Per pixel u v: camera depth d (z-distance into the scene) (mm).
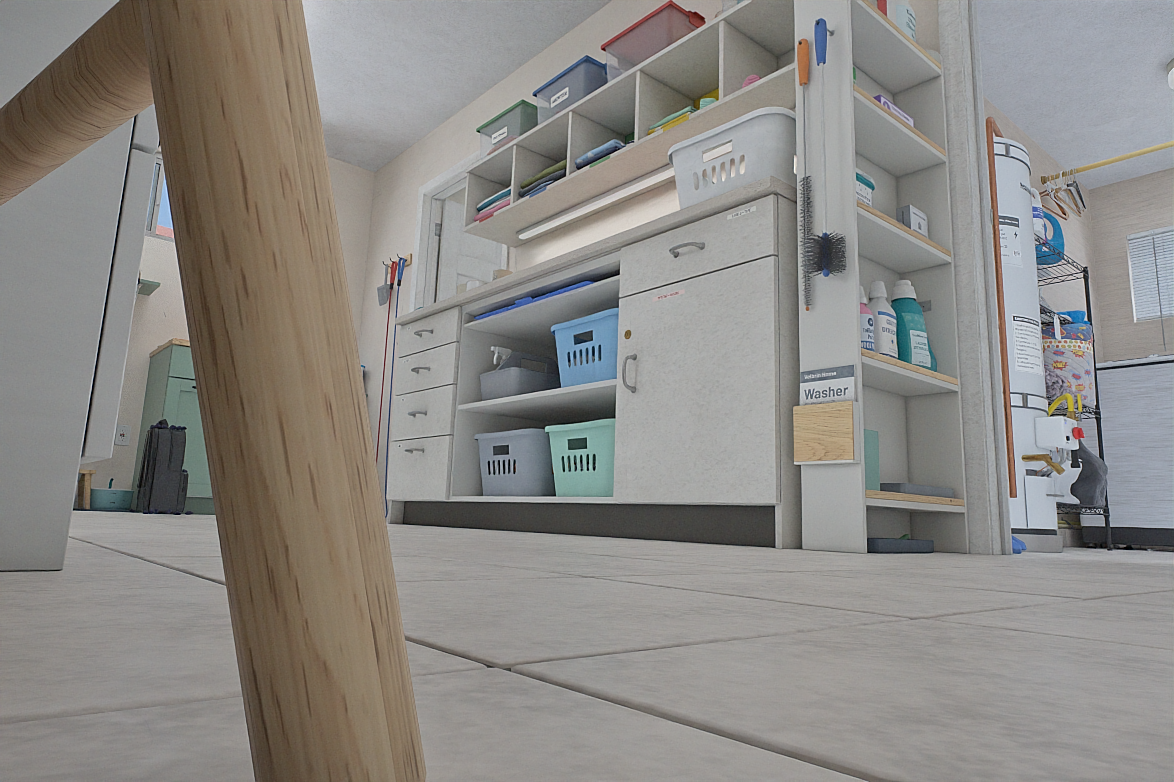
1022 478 2509
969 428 2017
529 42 3883
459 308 3028
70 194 575
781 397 1817
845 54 1854
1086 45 3741
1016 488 2430
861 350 1724
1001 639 371
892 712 214
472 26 3773
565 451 2490
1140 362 3938
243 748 160
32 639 276
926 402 2091
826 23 1912
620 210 3277
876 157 2139
